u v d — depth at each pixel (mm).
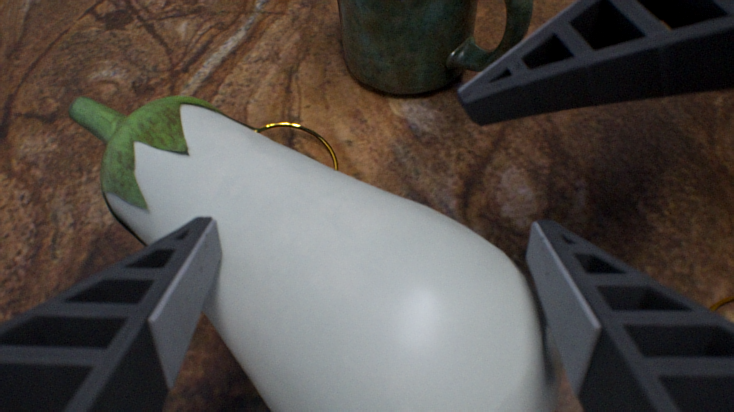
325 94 350
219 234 137
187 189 145
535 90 118
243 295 130
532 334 119
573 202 290
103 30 408
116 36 402
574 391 99
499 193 297
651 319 90
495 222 286
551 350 123
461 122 328
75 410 72
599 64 108
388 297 115
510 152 312
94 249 294
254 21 400
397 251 122
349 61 342
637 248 272
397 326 112
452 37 307
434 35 299
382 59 316
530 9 272
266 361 126
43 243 299
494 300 117
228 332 137
